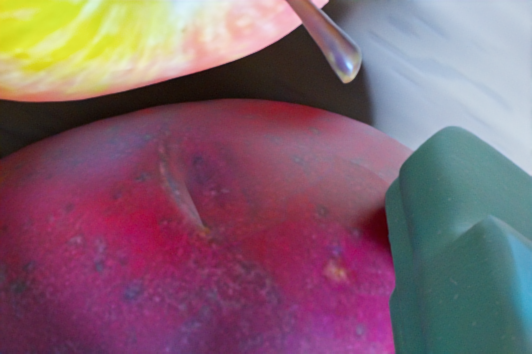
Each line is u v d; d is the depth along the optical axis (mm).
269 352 129
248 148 142
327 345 130
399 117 190
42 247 134
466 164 128
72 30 86
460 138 133
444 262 113
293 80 178
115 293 129
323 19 81
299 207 135
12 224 138
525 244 112
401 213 128
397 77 182
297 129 147
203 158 141
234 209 134
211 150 142
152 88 173
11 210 140
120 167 140
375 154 147
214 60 98
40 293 132
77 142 149
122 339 128
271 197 136
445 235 117
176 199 135
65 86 92
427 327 109
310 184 138
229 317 128
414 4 171
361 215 137
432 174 127
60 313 131
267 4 93
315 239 133
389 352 133
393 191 133
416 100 187
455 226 118
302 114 152
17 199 141
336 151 144
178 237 131
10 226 138
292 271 131
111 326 129
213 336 128
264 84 178
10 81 89
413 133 193
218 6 92
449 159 128
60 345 130
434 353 105
